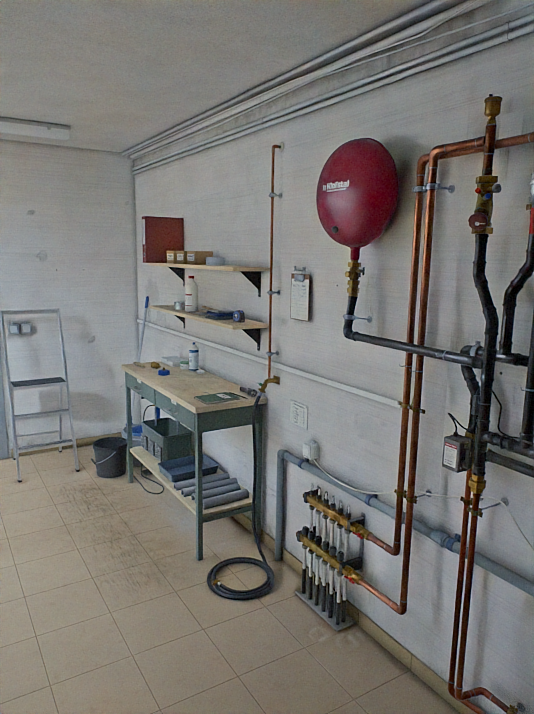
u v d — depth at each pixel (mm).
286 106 2753
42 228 4447
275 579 2930
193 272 3872
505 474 1849
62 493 3931
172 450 3767
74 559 3089
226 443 3644
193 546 3247
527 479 1781
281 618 2616
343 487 2527
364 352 2404
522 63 1682
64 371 4420
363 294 2379
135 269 4896
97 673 2255
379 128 2219
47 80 2736
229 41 2197
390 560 2369
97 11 1945
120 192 4720
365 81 2229
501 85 1747
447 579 2104
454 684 2034
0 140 4192
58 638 2455
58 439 4788
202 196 3652
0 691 2154
